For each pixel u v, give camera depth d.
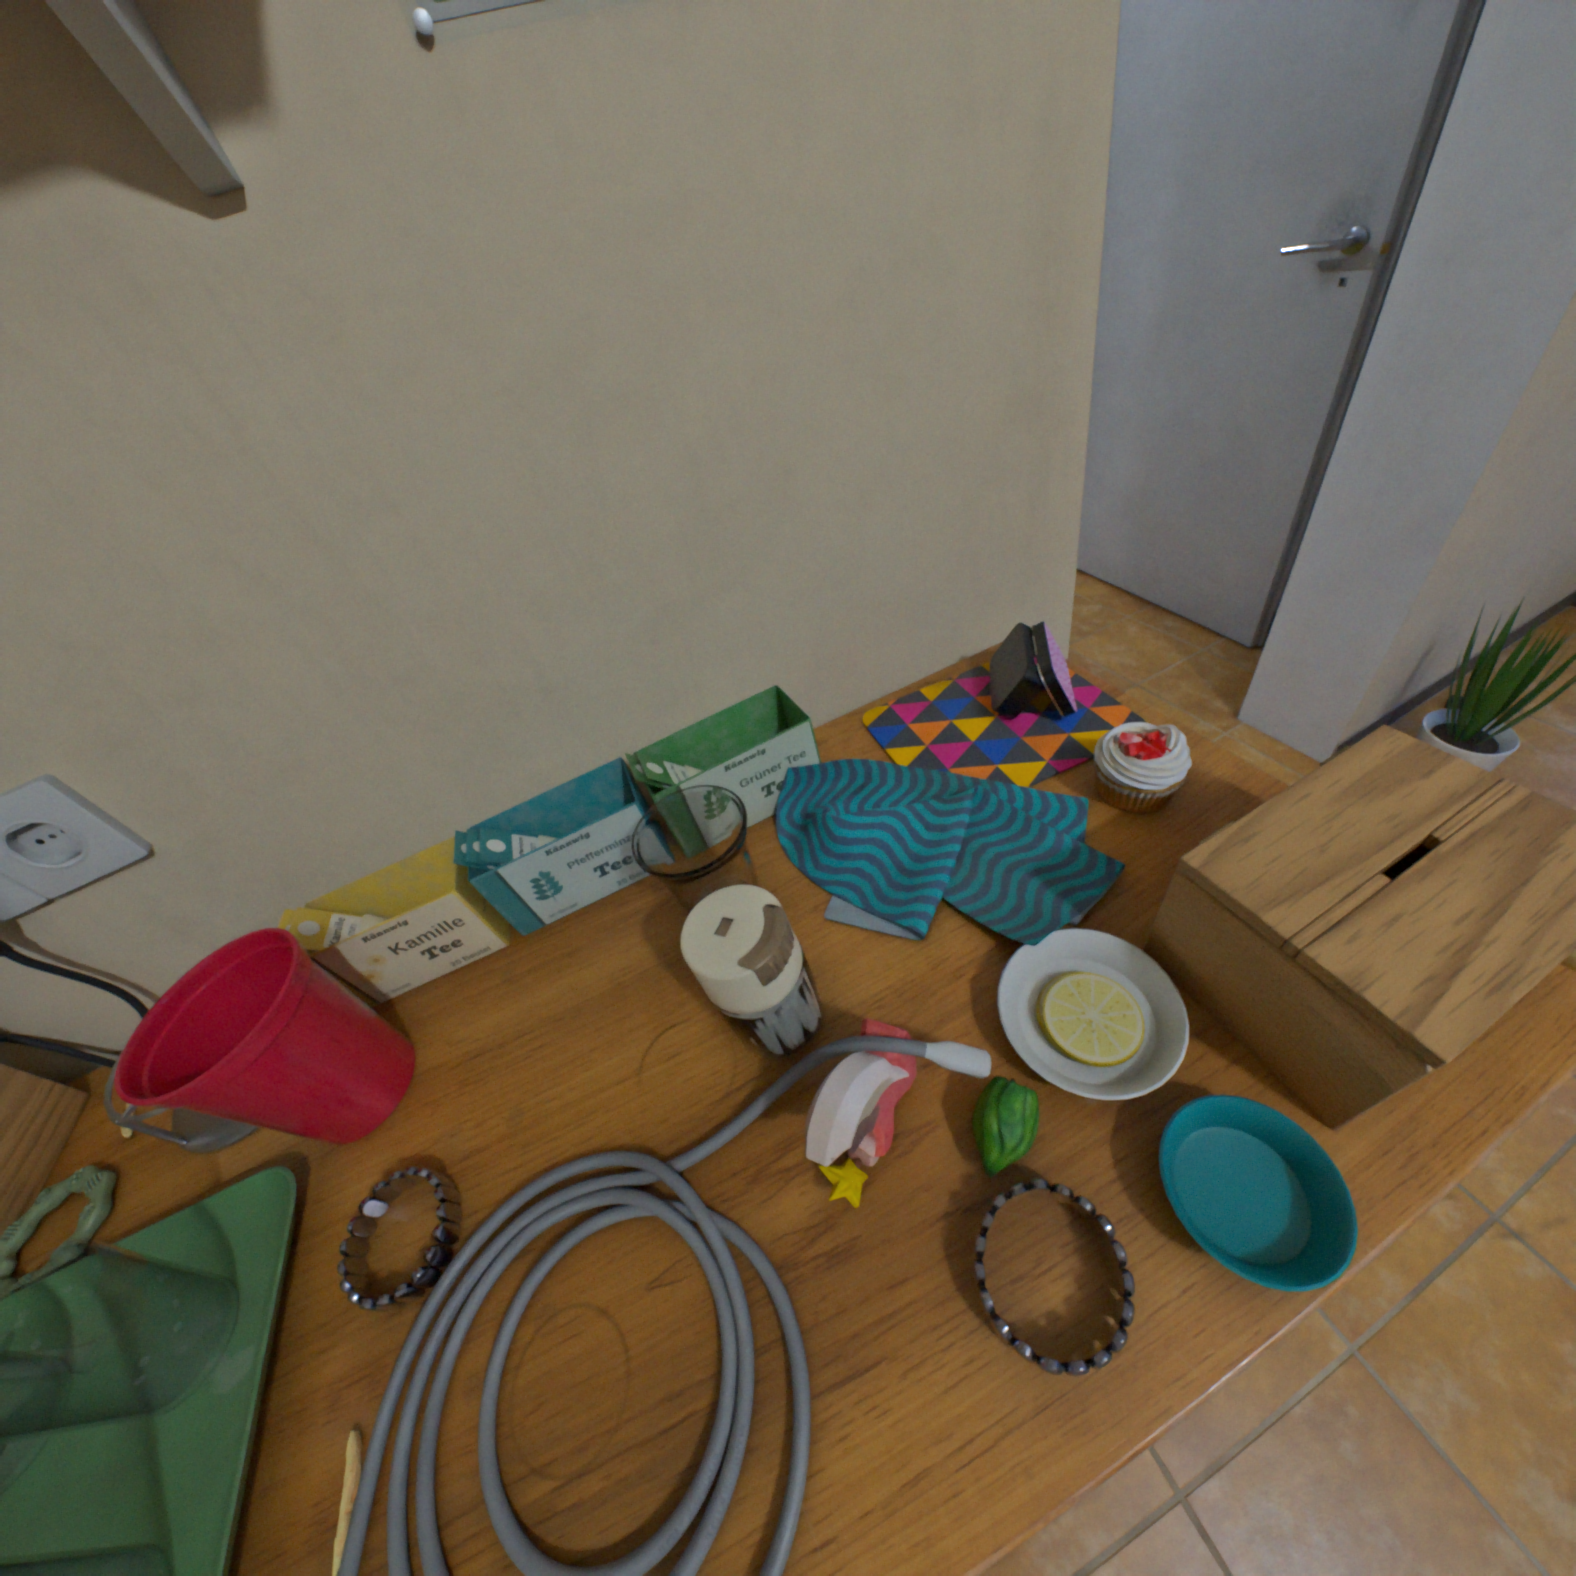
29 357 0.250
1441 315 0.845
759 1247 0.269
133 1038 0.298
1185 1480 0.639
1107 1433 0.200
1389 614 1.104
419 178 0.272
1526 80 0.667
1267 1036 0.265
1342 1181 0.220
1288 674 1.360
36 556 0.290
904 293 0.397
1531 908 0.214
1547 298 0.739
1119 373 1.769
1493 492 0.945
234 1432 0.253
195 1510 0.234
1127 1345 0.216
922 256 0.387
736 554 0.463
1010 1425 0.208
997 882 0.386
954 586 0.570
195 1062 0.321
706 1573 0.196
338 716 0.406
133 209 0.239
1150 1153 0.262
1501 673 1.043
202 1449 0.250
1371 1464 0.609
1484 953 0.207
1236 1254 0.225
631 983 0.406
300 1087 0.311
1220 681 1.675
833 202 0.348
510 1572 0.206
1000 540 0.560
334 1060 0.328
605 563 0.426
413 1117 0.364
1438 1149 0.233
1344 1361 0.675
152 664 0.340
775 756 0.462
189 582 0.326
